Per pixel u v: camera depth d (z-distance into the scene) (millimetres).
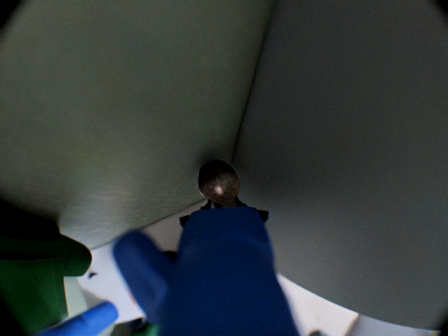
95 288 182
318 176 105
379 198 54
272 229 242
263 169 192
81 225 142
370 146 54
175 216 416
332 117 73
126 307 187
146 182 181
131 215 241
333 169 88
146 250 51
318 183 108
